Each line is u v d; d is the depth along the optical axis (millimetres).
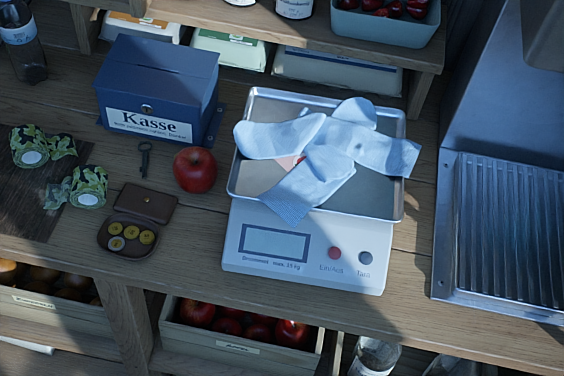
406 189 1083
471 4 1157
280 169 976
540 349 929
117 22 1168
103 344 1349
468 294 946
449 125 1089
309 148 996
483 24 981
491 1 959
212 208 1027
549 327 951
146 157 1066
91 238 977
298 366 1278
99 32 1225
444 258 1000
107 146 1085
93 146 1081
